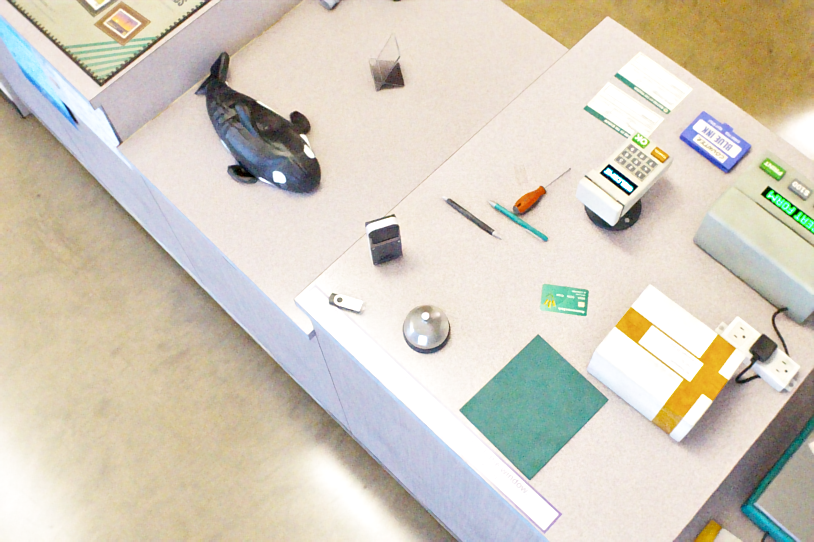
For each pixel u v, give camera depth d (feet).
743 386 4.994
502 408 4.981
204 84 6.647
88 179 9.998
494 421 4.951
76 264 9.545
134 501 8.443
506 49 6.787
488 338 5.173
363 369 5.216
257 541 8.252
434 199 5.573
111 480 8.535
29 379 9.003
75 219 9.783
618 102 5.833
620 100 5.840
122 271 9.489
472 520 6.522
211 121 6.437
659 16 10.706
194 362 9.024
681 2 10.792
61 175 10.035
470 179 5.625
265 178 6.249
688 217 5.461
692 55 10.442
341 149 6.453
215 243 6.166
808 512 5.107
